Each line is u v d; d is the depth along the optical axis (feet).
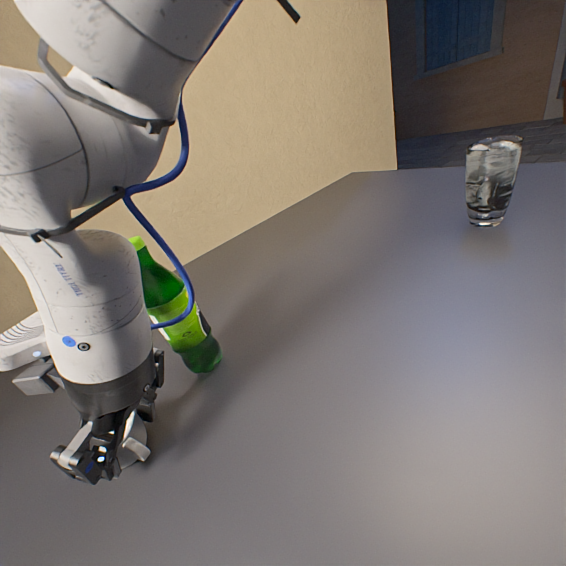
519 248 1.490
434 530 0.703
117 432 0.884
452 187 2.404
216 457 1.034
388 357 1.170
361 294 1.569
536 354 0.994
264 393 1.208
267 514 0.838
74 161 0.447
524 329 1.088
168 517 0.913
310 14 2.972
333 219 2.614
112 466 0.948
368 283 1.634
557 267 1.300
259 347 1.460
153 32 0.332
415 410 0.959
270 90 2.952
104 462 0.898
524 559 0.622
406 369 1.098
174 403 1.315
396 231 2.054
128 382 0.773
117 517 0.962
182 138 0.572
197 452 1.073
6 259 2.118
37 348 0.734
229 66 2.650
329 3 3.063
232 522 0.848
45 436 1.390
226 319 1.768
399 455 0.862
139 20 0.317
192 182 2.753
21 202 0.418
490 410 0.890
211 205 2.932
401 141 17.605
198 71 2.511
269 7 2.710
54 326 0.621
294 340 1.424
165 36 0.341
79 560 0.887
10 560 0.950
